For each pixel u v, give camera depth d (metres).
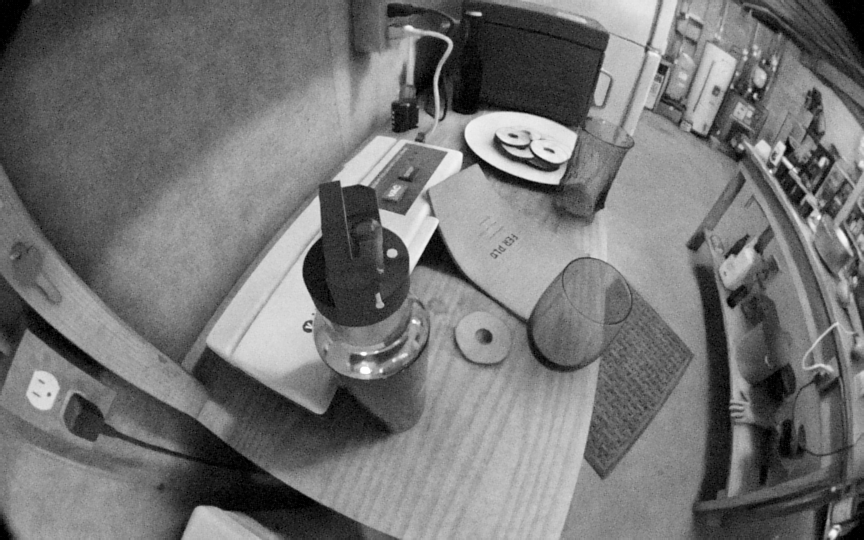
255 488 0.533
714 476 0.904
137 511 0.221
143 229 0.221
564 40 0.488
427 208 0.357
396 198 0.354
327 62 0.383
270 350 0.250
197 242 0.298
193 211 0.279
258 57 0.269
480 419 0.294
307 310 0.274
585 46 0.480
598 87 0.862
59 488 0.107
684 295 1.499
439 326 0.352
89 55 0.090
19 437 0.073
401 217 0.344
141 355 0.191
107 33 0.094
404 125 0.577
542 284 0.382
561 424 0.290
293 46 0.308
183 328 0.306
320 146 0.460
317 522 0.489
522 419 0.294
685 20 2.243
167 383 0.225
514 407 0.301
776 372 0.886
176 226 0.262
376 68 0.508
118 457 0.207
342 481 0.253
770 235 1.278
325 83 0.402
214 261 0.333
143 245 0.226
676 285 1.539
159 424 0.278
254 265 0.392
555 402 0.303
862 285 0.323
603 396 1.172
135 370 0.185
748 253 1.095
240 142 0.307
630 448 1.042
